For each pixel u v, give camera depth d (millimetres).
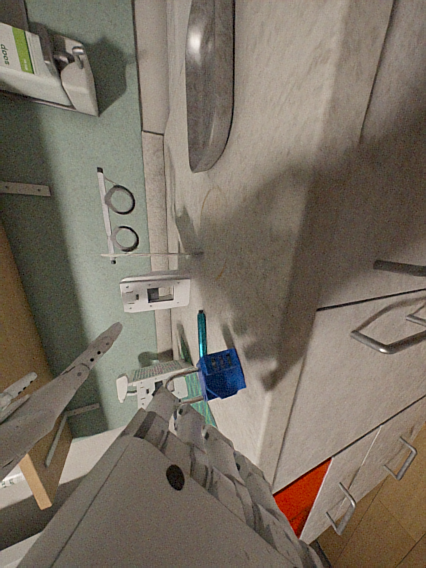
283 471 254
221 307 218
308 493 333
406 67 117
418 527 694
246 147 143
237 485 67
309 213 100
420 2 107
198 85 207
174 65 398
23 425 65
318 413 237
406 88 123
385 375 290
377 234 162
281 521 65
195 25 182
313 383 205
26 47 322
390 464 571
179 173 360
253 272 148
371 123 121
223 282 206
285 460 244
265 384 146
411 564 724
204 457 69
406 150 142
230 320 197
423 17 111
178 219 407
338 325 186
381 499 804
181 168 342
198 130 216
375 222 156
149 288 328
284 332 125
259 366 152
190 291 359
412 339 188
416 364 335
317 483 335
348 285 170
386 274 191
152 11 430
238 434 203
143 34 436
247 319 164
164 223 573
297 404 207
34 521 766
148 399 448
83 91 362
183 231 371
